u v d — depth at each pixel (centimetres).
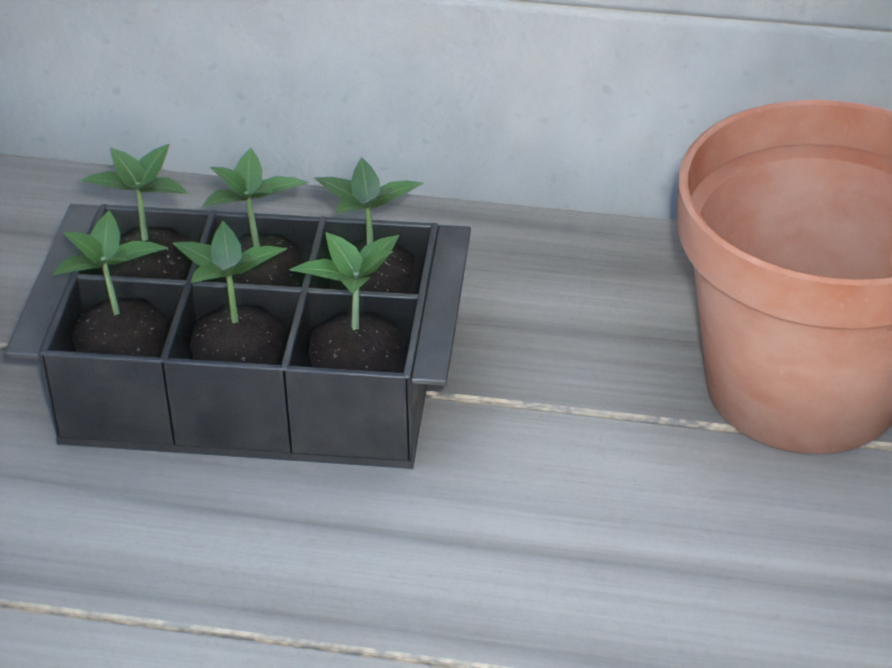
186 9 91.3
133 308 74.2
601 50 88.6
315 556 70.4
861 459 74.1
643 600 68.5
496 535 71.1
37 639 67.4
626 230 85.7
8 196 88.2
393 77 91.8
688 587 69.0
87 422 74.1
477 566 69.9
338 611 68.3
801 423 72.8
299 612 68.2
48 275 75.7
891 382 71.6
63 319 74.0
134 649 67.0
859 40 85.9
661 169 92.5
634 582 69.2
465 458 74.3
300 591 69.0
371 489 73.1
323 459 74.1
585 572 69.6
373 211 87.0
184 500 72.7
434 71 91.1
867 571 69.5
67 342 74.7
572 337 80.0
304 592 69.0
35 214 87.1
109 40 93.3
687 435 75.2
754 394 72.7
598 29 87.9
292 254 77.2
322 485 73.3
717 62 87.9
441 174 95.1
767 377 71.5
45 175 89.5
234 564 70.1
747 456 74.3
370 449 73.4
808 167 76.0
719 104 89.4
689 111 90.0
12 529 71.6
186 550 70.7
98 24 92.8
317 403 72.1
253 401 72.4
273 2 90.1
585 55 89.0
